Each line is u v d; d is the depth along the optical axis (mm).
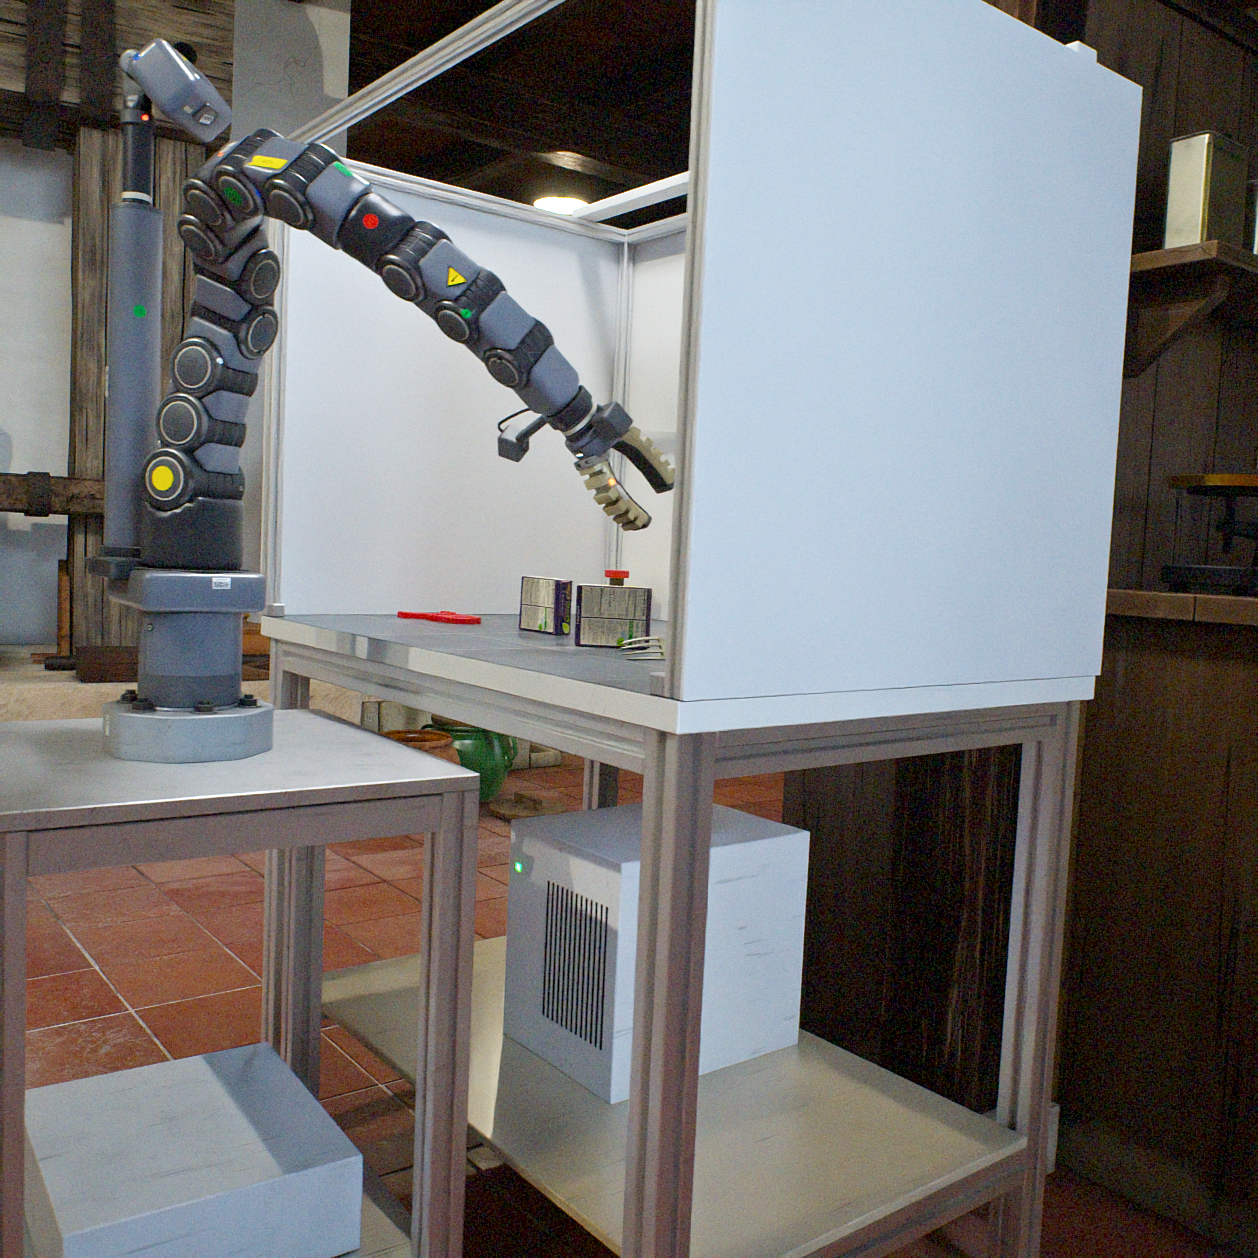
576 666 1153
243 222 1057
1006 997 1348
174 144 3333
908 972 1682
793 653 1002
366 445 1713
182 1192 1109
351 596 1718
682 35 4597
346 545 1707
